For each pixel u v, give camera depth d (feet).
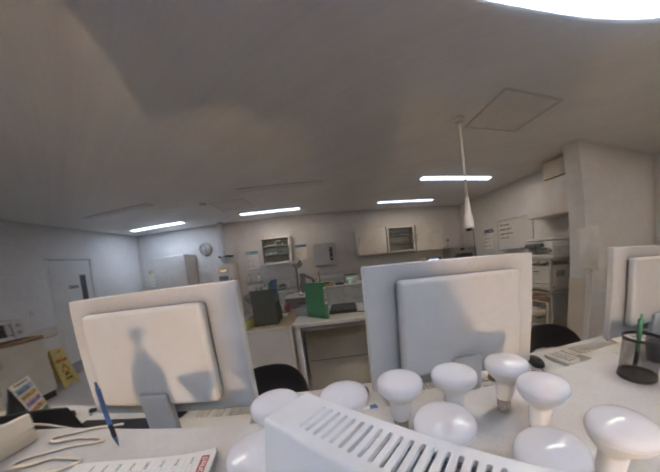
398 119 6.260
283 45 3.421
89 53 2.701
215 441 1.294
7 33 2.526
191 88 3.973
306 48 3.567
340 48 3.655
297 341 6.242
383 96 5.199
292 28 3.092
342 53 3.782
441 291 1.775
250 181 9.743
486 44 3.535
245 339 1.800
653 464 0.750
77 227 10.653
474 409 1.400
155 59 3.040
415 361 1.819
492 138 7.508
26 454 1.078
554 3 2.647
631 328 2.256
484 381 2.973
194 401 1.678
